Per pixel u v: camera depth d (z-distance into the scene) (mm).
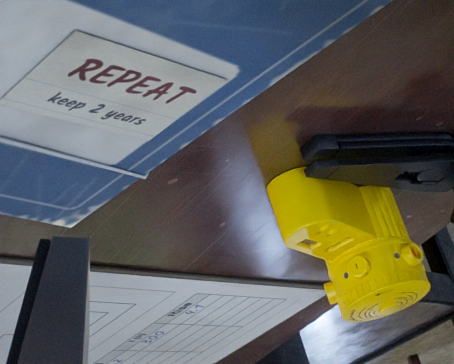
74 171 435
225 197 560
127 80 386
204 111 423
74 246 160
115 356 726
